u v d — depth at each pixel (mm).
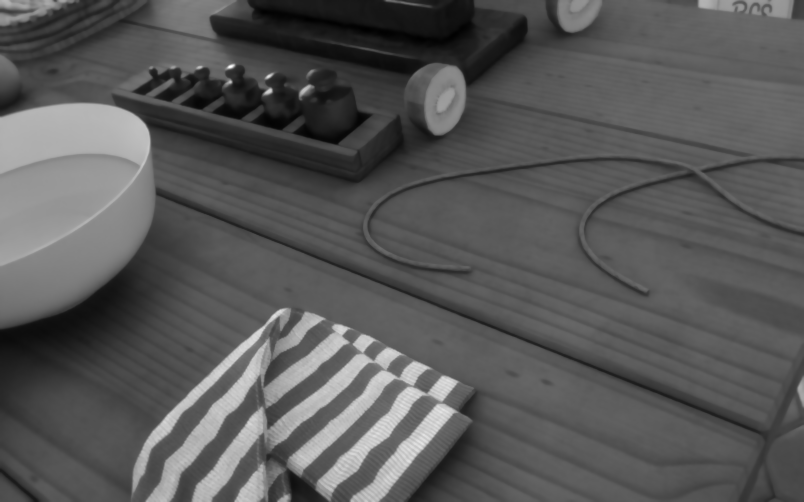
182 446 390
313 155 614
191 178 646
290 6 807
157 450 390
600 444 394
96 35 925
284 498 386
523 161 593
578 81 674
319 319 453
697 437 389
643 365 427
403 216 563
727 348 428
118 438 444
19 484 434
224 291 530
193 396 407
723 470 373
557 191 558
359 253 538
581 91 660
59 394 478
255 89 665
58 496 420
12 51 898
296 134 630
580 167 576
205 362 480
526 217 541
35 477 432
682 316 450
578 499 373
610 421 403
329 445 399
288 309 439
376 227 558
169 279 549
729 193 528
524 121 636
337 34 768
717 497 363
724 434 388
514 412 417
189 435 393
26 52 895
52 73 858
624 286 476
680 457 382
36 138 599
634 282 472
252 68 790
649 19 743
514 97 669
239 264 550
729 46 681
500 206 555
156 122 720
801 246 479
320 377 429
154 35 898
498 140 620
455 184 583
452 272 509
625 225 519
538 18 781
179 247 576
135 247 517
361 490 381
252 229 583
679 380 416
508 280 495
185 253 569
